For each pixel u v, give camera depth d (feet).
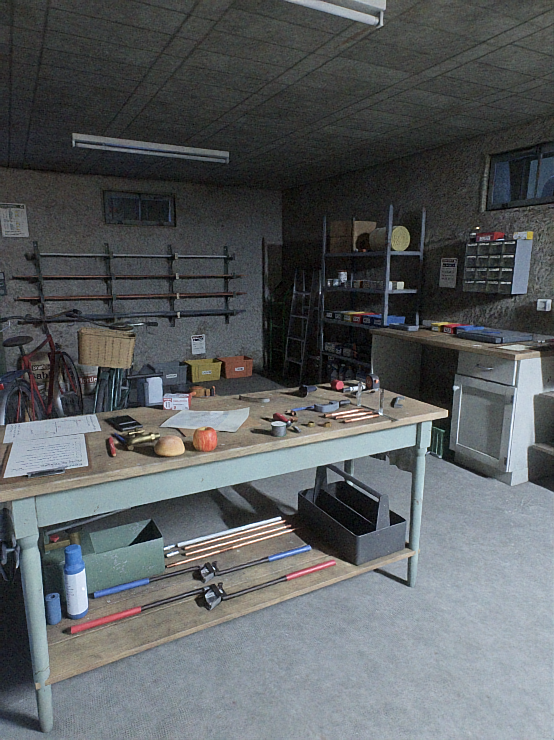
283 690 5.327
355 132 11.757
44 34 6.880
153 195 18.457
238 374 20.130
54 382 12.112
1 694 5.298
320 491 7.884
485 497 9.753
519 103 9.739
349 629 6.210
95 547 6.447
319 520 7.185
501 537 8.324
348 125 11.176
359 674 5.536
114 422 5.776
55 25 6.622
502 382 9.966
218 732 4.857
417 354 14.276
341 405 6.536
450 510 9.228
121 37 6.940
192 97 9.351
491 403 10.278
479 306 12.541
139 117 10.620
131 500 4.842
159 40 7.021
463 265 12.858
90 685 5.397
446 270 13.325
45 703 4.786
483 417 10.490
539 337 11.111
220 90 8.975
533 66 7.958
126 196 17.960
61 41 7.084
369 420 5.977
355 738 4.800
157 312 18.849
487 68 8.017
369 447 6.169
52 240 17.036
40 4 6.103
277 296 21.477
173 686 5.378
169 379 18.799
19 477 4.337
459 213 12.814
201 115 10.455
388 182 15.044
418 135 12.043
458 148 12.675
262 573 6.353
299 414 6.214
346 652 5.845
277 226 20.874
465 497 9.748
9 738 4.814
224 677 5.492
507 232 11.645
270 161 14.985
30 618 4.564
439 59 7.657
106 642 5.204
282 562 6.587
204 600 5.844
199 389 10.844
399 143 12.815
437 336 11.973
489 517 8.980
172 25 6.587
